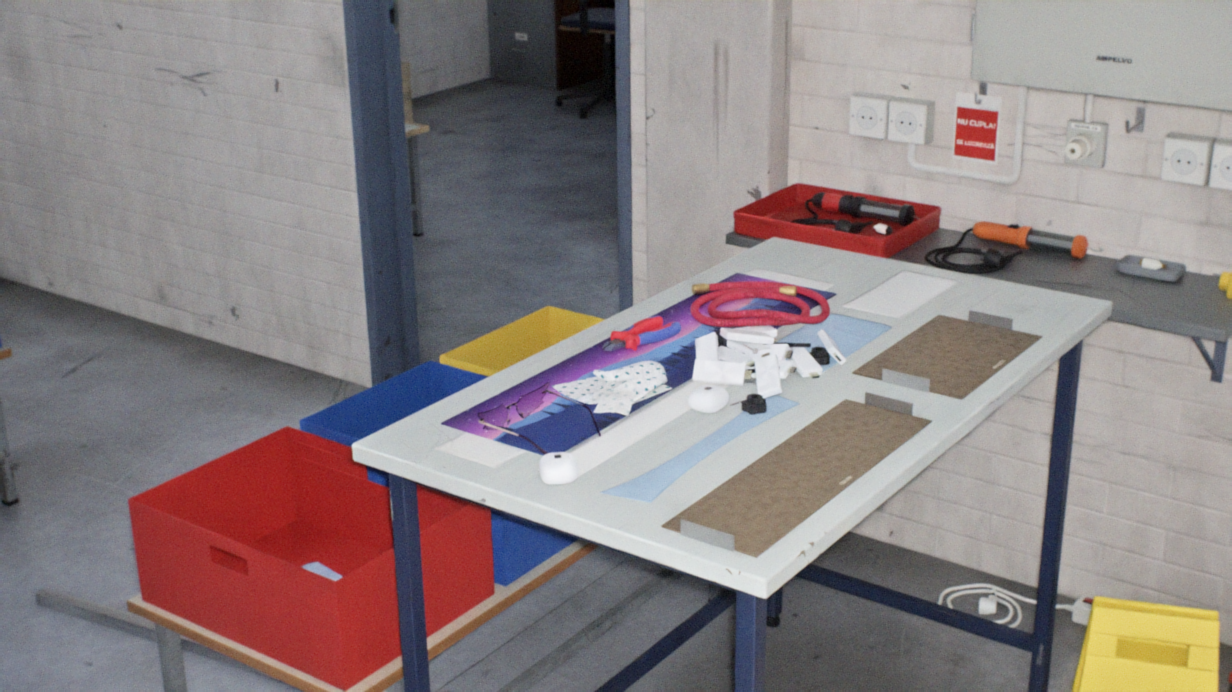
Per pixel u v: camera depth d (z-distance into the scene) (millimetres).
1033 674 3091
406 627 2419
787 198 3595
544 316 3600
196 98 4781
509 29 8657
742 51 3506
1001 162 3325
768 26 3449
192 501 2847
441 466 2232
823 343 2582
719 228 3689
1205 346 3189
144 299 5251
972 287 2906
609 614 3175
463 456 2260
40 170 5373
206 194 4894
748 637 2018
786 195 3589
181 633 2731
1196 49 2835
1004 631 3105
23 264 5610
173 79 4817
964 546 3670
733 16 3491
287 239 4736
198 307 5093
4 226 5607
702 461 2236
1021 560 3593
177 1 4696
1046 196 3289
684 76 3616
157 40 4805
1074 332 2691
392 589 2572
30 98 5279
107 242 5275
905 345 2633
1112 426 3361
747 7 3464
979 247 3319
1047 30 2984
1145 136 3130
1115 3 2894
